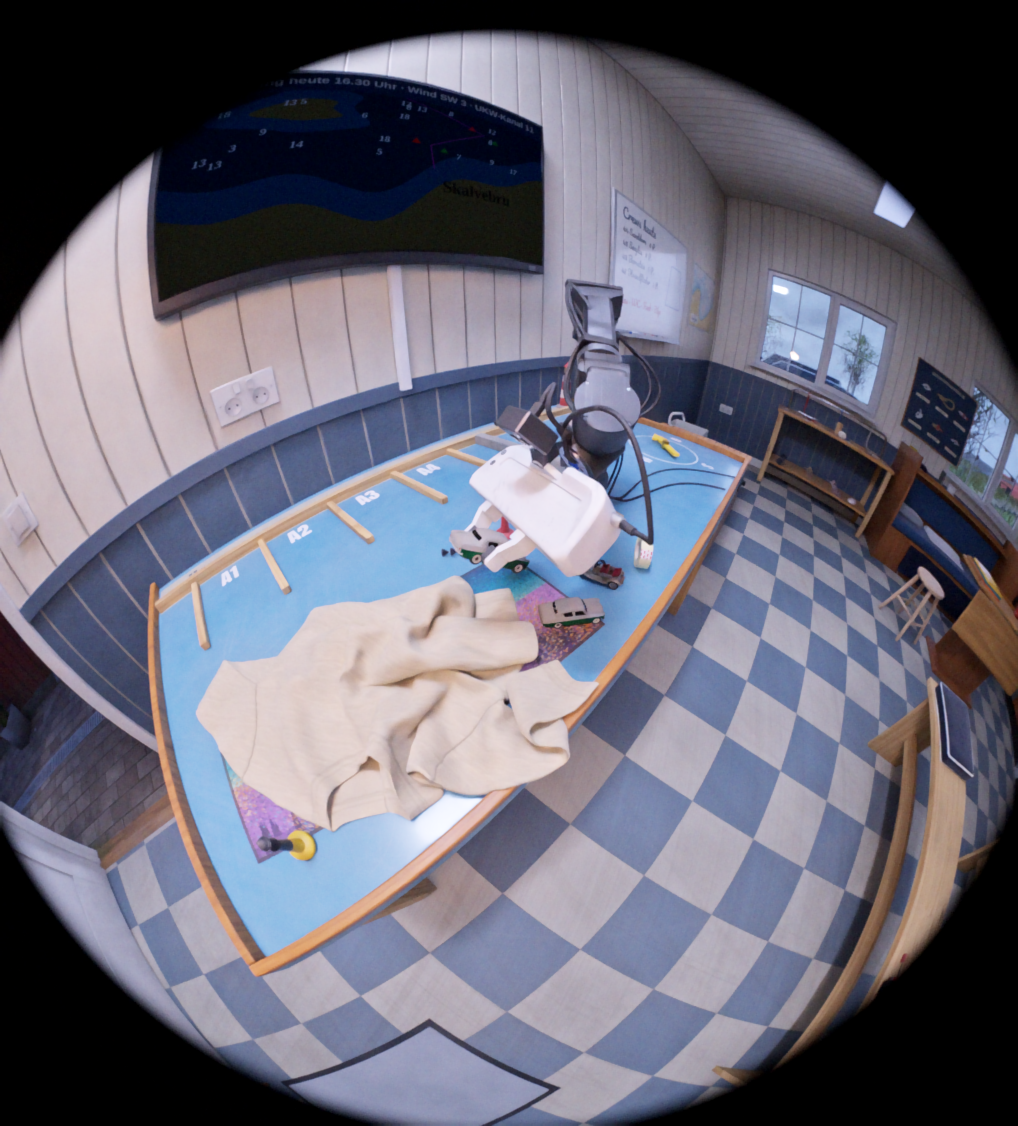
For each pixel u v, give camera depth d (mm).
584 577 524
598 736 1060
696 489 757
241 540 627
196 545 564
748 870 628
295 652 402
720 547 1813
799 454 2423
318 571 542
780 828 701
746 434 2771
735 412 2729
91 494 301
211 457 504
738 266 1695
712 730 1029
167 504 468
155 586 493
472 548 319
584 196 678
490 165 411
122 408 291
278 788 276
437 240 522
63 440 197
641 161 625
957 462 907
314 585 517
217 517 582
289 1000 294
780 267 1400
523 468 349
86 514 304
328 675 366
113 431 295
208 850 202
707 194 1045
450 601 422
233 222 211
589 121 370
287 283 412
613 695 1171
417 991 431
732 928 490
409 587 511
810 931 354
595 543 269
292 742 302
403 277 581
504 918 634
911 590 1492
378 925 588
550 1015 374
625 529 256
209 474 518
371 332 627
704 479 806
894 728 673
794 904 469
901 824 379
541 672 395
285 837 240
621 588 505
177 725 309
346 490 713
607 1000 395
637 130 446
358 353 639
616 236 890
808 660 1191
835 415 1900
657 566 542
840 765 794
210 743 302
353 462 801
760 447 2727
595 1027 320
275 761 298
